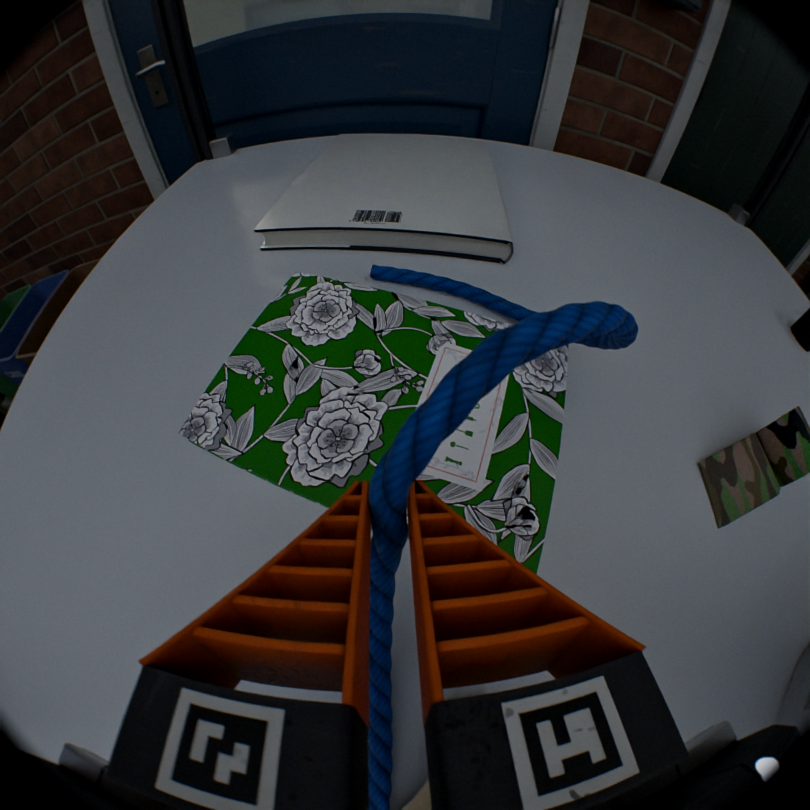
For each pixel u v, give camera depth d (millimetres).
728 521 143
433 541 71
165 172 553
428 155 342
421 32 364
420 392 179
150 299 240
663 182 579
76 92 284
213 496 158
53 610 105
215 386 179
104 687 90
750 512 149
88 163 451
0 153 278
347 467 157
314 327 202
